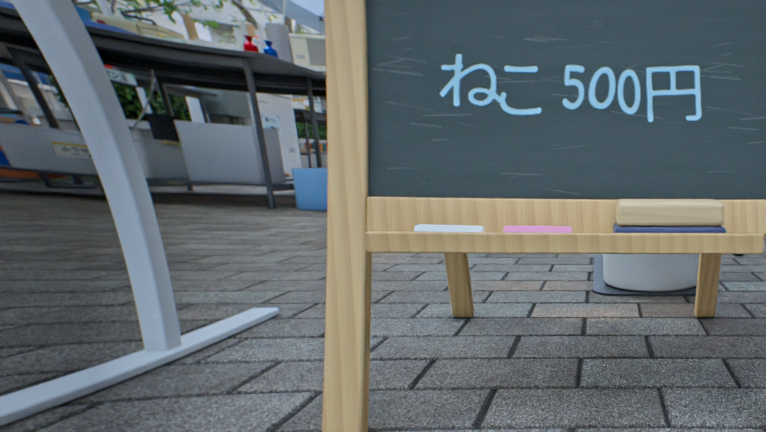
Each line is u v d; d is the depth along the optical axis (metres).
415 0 0.543
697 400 0.634
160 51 2.657
